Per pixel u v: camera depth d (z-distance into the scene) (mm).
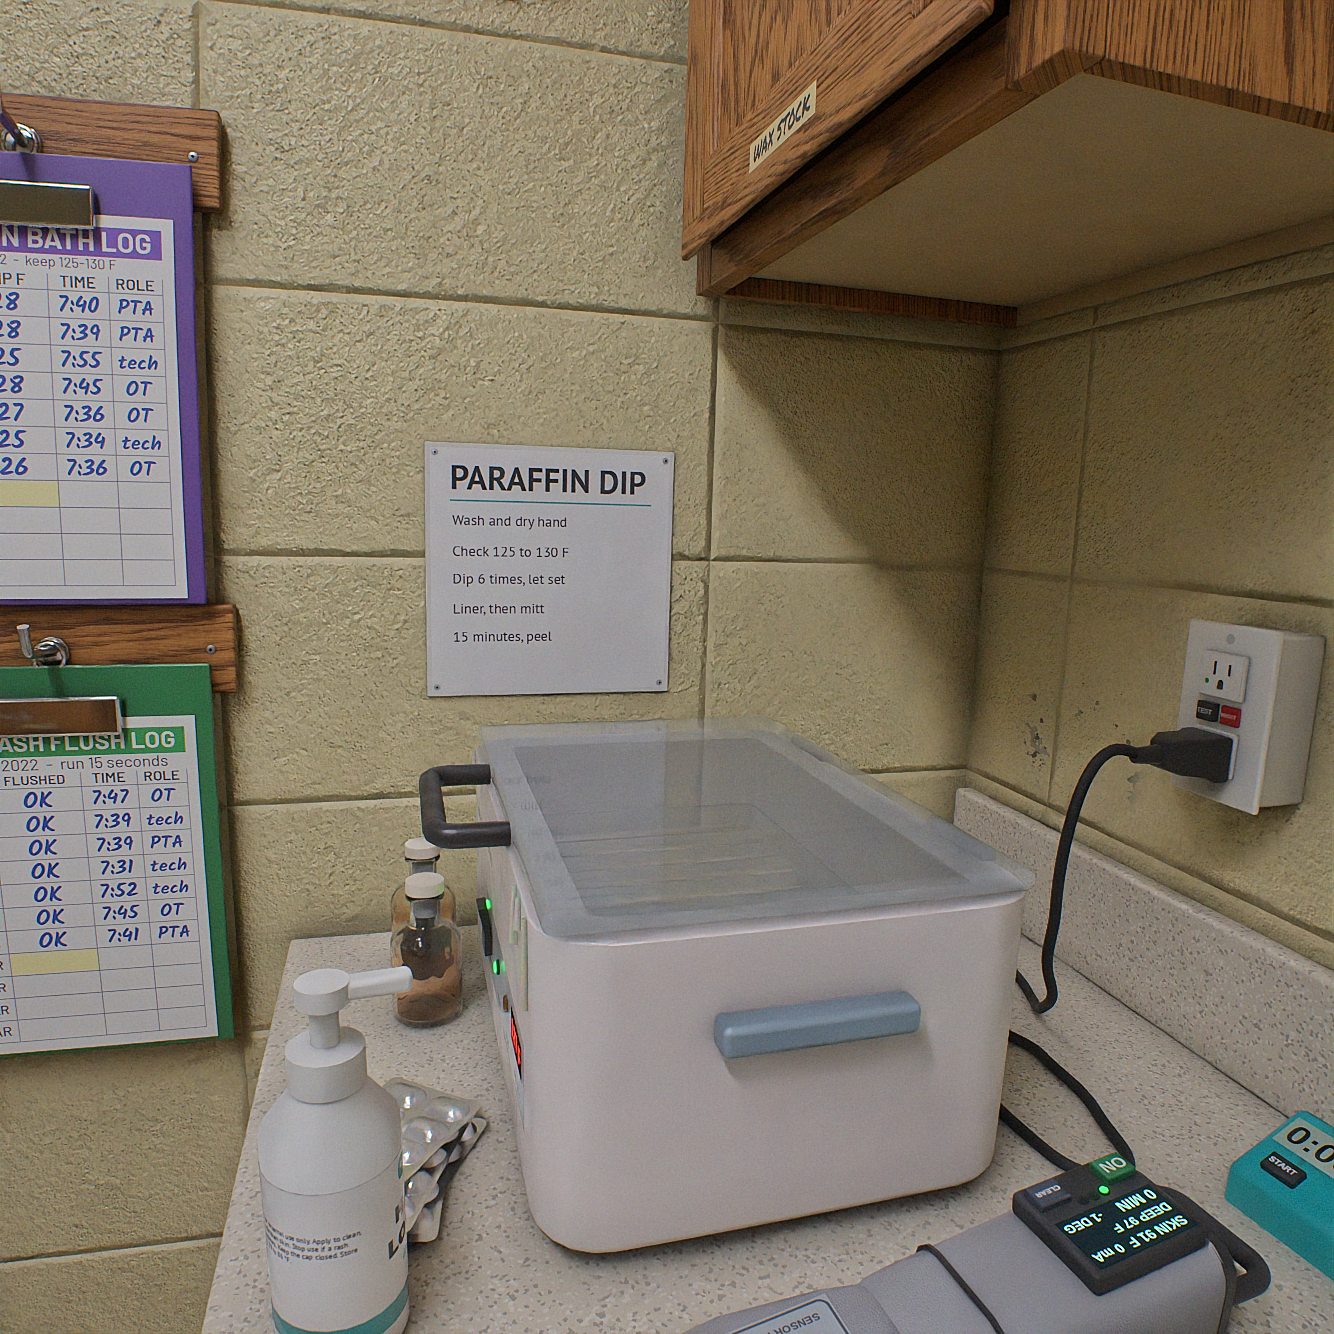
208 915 742
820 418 840
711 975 425
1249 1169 489
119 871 716
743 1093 442
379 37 691
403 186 714
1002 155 483
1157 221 575
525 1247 459
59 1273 788
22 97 621
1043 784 830
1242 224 569
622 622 820
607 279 768
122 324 652
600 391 783
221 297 694
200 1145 803
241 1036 796
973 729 933
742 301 802
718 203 648
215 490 717
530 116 730
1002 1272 389
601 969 411
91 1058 765
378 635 769
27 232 626
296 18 673
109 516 672
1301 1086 559
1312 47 364
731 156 620
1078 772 786
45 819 695
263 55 672
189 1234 814
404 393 742
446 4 699
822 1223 481
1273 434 596
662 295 783
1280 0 357
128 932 726
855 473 858
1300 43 362
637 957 414
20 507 655
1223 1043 617
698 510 824
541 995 426
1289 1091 567
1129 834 730
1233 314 622
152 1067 780
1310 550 573
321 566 748
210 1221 817
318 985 372
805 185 559
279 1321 382
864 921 443
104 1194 787
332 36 682
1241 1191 489
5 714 668
